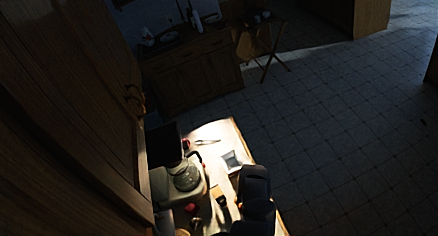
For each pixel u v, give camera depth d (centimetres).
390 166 174.3
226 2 264.6
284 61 306.2
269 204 44.6
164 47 230.3
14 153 20.3
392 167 173.1
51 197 23.5
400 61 248.0
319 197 179.0
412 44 261.7
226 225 95.0
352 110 223.9
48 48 33.3
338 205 169.6
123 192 42.1
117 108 56.4
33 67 28.6
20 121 25.0
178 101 276.6
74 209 26.7
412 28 284.1
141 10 235.1
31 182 21.3
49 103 29.5
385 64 252.0
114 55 68.9
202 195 106.3
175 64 243.8
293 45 325.9
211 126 134.7
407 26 290.1
